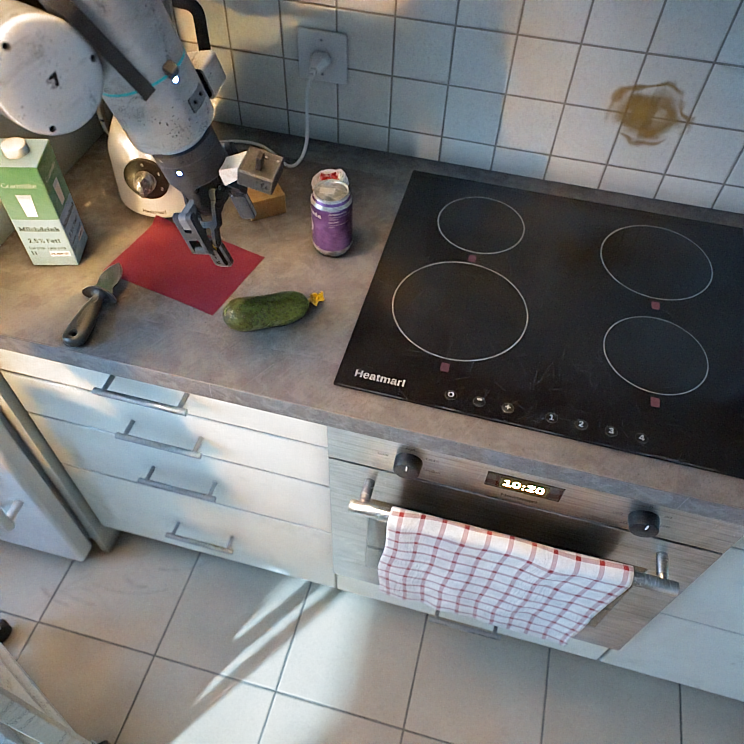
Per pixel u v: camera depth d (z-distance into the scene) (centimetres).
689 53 103.7
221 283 107.4
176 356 98.1
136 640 161.1
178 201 113.7
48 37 58.3
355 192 122.7
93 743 139.8
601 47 106.2
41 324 101.2
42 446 135.2
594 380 96.7
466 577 111.4
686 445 90.4
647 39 103.6
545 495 97.8
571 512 99.8
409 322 102.6
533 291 107.4
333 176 117.4
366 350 99.0
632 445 90.1
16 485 137.3
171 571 171.5
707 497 86.4
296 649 160.7
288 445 111.3
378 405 93.8
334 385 95.7
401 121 124.7
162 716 151.3
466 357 98.7
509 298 106.3
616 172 121.6
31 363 112.2
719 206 121.6
